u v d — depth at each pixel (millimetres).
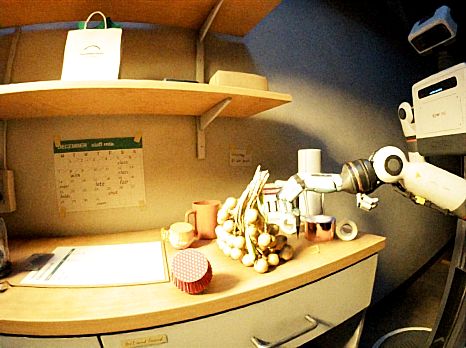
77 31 447
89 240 584
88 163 633
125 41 658
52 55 562
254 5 606
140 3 553
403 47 1421
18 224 539
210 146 795
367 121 1164
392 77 1307
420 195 349
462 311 515
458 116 468
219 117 805
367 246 489
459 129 471
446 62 518
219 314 337
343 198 1086
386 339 802
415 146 748
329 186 392
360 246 493
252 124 859
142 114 697
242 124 842
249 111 717
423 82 604
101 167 650
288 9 925
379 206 1239
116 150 668
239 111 714
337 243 531
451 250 1995
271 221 722
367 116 1164
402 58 1398
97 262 435
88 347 251
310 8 984
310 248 516
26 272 341
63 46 574
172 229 533
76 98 446
